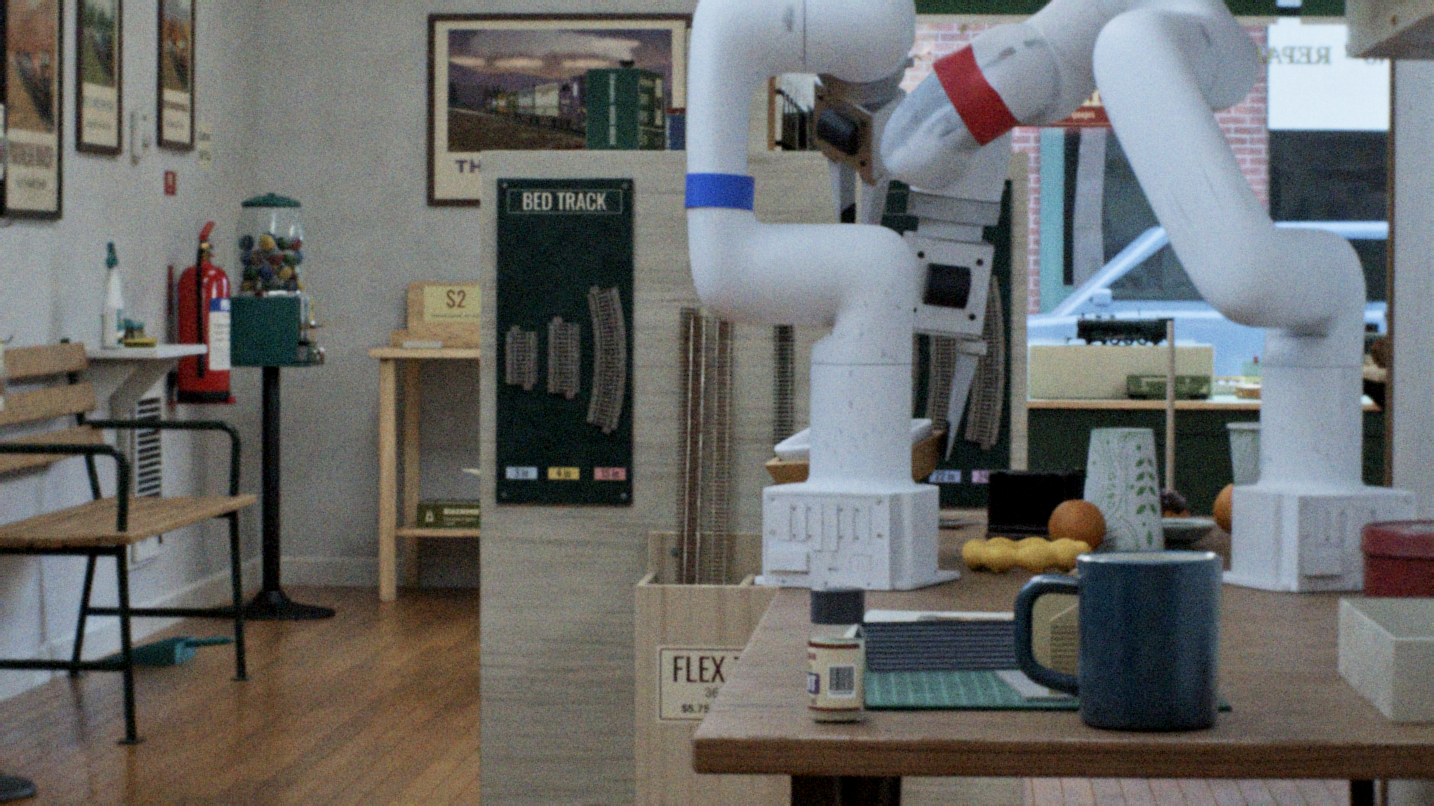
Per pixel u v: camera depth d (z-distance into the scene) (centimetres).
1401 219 402.7
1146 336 1120.4
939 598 282.2
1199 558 205.9
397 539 1175.0
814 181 546.9
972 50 305.1
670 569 548.6
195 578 1081.5
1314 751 197.4
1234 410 1099.7
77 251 933.4
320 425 1175.4
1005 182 544.0
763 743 199.4
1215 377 1147.8
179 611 906.5
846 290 292.6
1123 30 290.7
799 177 547.0
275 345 1060.3
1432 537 266.2
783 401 548.3
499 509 551.6
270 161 1173.7
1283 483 292.8
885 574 288.2
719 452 549.1
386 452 1115.0
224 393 1039.9
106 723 816.1
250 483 1165.1
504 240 549.2
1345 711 210.1
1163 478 1100.6
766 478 548.8
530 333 548.5
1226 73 296.2
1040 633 225.3
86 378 924.6
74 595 932.4
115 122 971.3
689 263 548.5
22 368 851.2
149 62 1014.2
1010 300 544.6
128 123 989.4
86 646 940.3
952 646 230.4
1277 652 242.7
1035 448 1102.1
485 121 1168.0
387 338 1173.0
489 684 552.6
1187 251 287.1
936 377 544.7
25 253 880.8
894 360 293.5
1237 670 231.8
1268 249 284.2
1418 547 266.8
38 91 889.1
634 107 552.9
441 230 1170.7
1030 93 303.8
